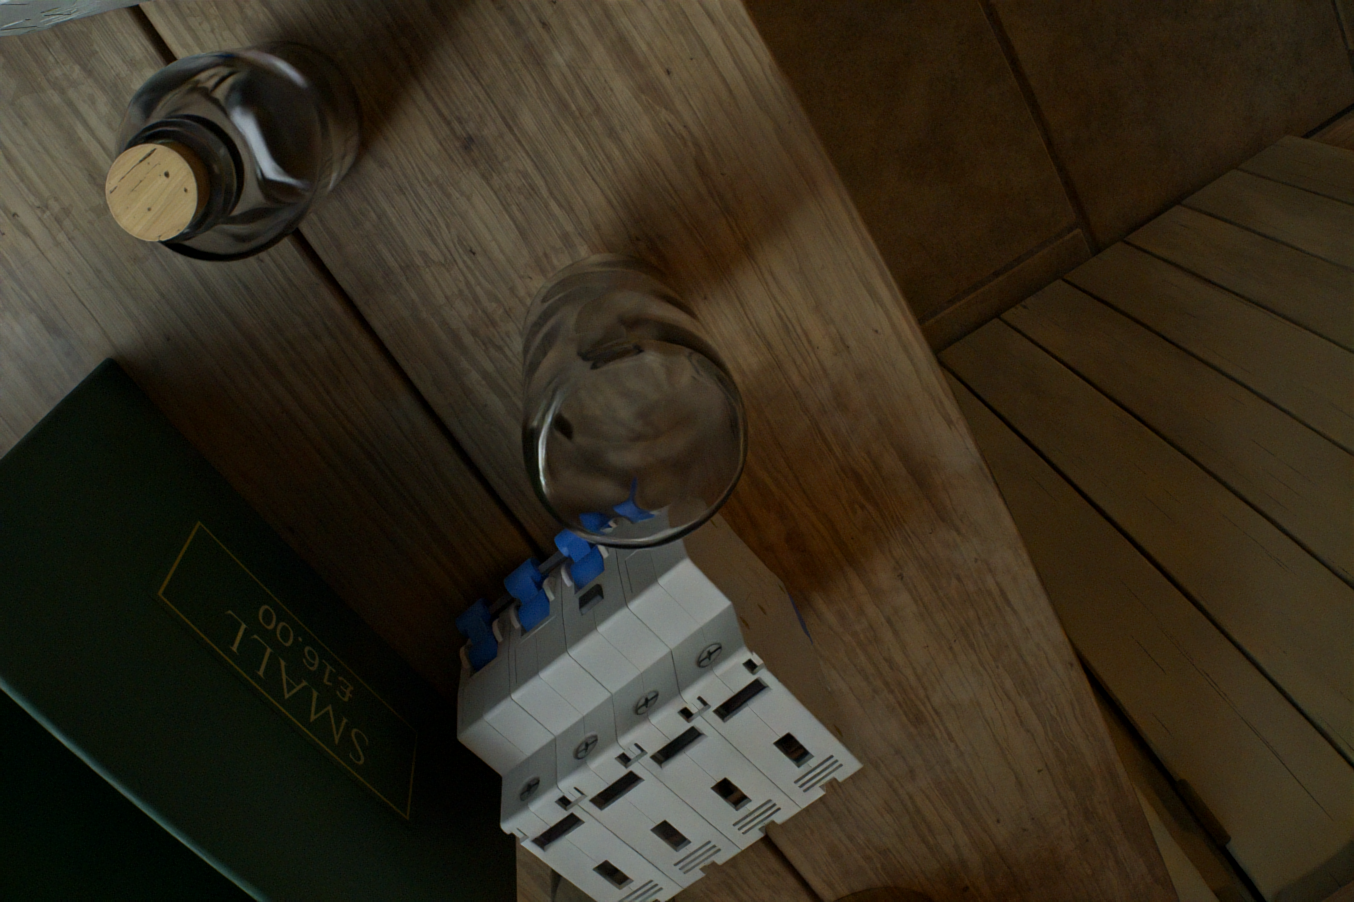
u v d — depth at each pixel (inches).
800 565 12.09
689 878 9.47
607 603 9.40
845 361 11.13
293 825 8.30
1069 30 42.40
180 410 10.45
